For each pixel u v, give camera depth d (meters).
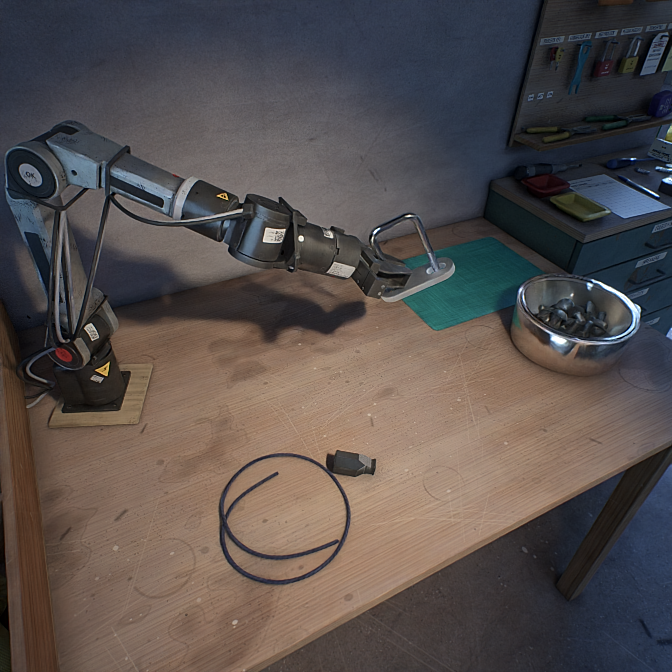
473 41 1.140
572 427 0.889
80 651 0.612
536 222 1.307
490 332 1.073
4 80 0.806
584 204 1.278
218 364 0.976
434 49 1.106
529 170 1.375
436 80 1.151
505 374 0.981
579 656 1.370
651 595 1.496
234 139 1.017
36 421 0.863
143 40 0.858
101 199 0.967
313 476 0.798
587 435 0.877
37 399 0.884
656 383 0.976
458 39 1.120
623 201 1.319
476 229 1.400
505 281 1.213
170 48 0.881
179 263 1.116
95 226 0.991
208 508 0.752
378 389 0.941
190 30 0.880
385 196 1.271
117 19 0.827
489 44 1.163
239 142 1.025
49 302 0.622
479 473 0.812
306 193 1.160
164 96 0.918
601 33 1.266
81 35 0.817
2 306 0.954
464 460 0.829
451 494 0.782
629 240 1.292
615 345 0.936
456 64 1.151
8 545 0.580
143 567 0.686
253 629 0.633
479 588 1.489
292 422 0.876
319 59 1.004
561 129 1.324
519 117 1.296
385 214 1.302
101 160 0.600
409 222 1.355
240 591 0.666
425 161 1.264
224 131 1.000
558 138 1.280
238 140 1.022
